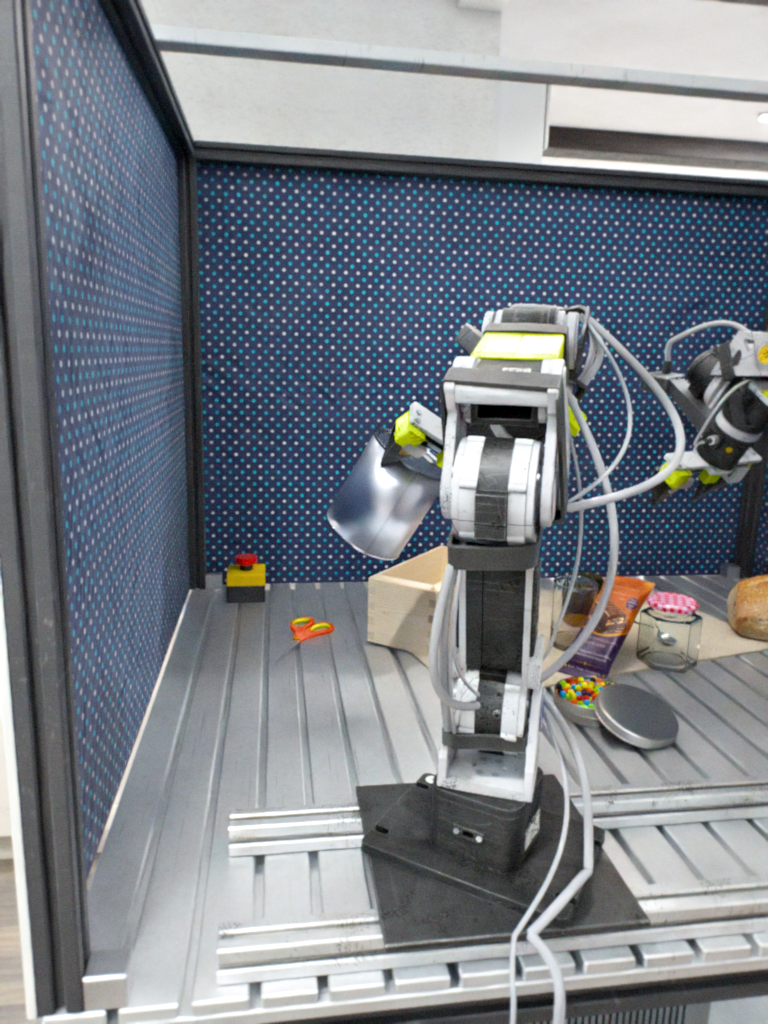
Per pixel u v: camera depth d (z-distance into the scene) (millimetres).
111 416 754
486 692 602
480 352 579
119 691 787
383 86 1912
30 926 499
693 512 1593
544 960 522
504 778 621
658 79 959
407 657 1143
